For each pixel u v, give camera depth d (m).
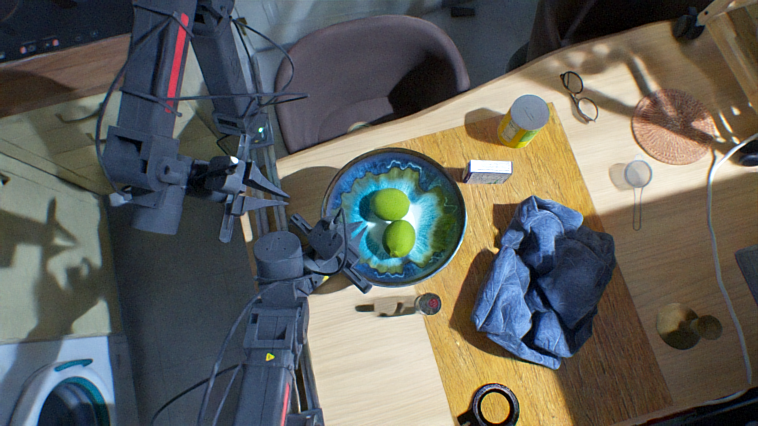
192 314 1.896
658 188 0.933
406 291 0.884
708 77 0.992
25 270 1.330
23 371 1.286
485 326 0.816
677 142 0.947
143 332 1.879
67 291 1.489
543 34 1.096
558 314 0.848
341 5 1.947
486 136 0.958
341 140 0.958
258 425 0.465
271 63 2.170
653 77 0.992
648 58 1.003
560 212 0.859
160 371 1.843
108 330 1.656
